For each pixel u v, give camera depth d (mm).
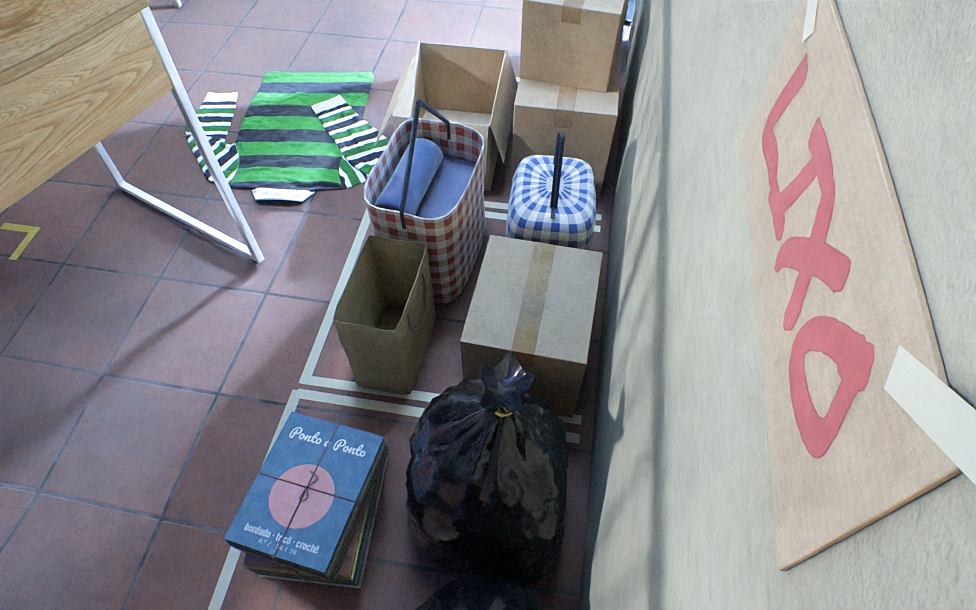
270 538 1077
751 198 451
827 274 304
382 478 1303
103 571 1200
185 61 2182
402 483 1320
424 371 1476
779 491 325
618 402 1038
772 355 364
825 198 319
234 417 1400
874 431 241
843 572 254
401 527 1268
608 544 929
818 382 298
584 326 1249
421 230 1345
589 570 1112
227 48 2228
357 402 1426
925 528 205
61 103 997
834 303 293
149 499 1288
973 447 180
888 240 251
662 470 632
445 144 1544
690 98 790
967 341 198
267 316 1559
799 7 397
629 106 1755
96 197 1789
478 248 1657
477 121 2008
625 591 738
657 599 573
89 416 1392
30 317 1543
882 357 243
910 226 243
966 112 214
